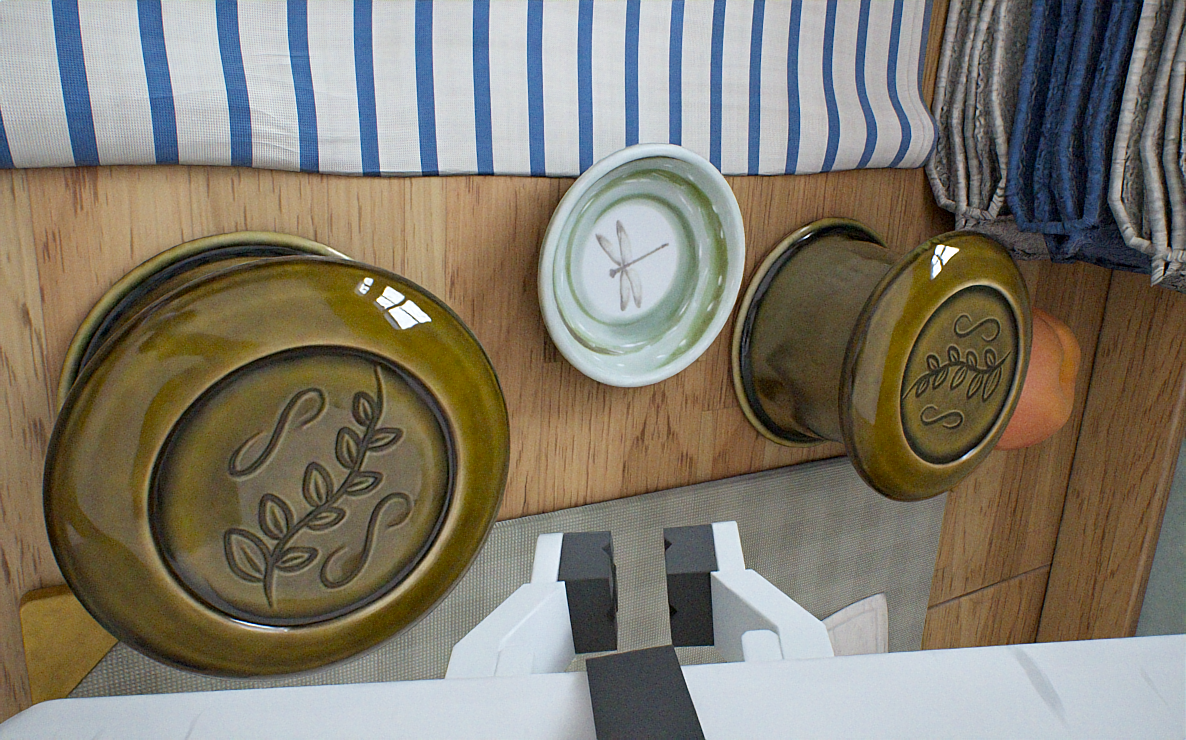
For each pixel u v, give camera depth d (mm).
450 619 343
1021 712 108
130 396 192
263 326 203
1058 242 384
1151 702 108
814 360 364
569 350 322
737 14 350
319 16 267
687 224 352
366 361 219
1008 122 400
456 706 118
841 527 461
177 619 208
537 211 327
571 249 326
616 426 372
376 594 237
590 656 388
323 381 214
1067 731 105
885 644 509
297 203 280
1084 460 582
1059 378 432
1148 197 347
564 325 327
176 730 118
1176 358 527
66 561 198
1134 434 552
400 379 225
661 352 357
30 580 265
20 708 273
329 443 219
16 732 121
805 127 378
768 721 111
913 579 510
